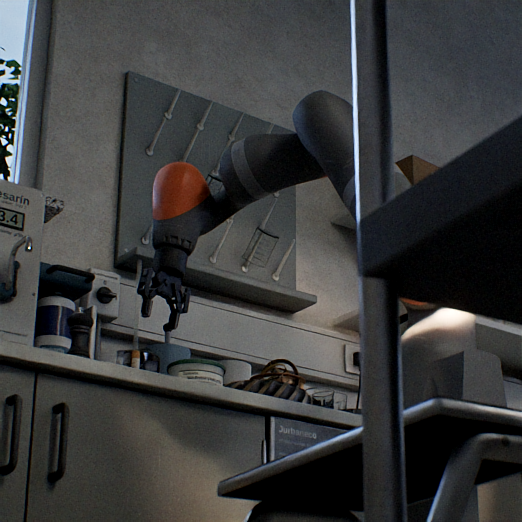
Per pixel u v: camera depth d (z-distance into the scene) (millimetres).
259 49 3701
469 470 909
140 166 3243
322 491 1182
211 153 3417
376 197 741
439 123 4147
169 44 3474
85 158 3164
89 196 3135
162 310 3115
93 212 3127
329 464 1070
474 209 640
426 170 3614
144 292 2532
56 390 2182
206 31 3583
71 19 3276
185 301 2630
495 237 665
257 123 3568
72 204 3093
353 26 800
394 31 4148
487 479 1135
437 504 892
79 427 2188
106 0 3375
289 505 1213
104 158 3203
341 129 2393
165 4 3512
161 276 2577
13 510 2058
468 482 905
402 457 685
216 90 3535
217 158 3426
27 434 2119
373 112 764
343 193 2390
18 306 2590
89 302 2924
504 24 4587
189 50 3516
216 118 3471
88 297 2928
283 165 2531
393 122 3995
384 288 719
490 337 3646
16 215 2651
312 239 3594
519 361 3875
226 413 2407
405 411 945
